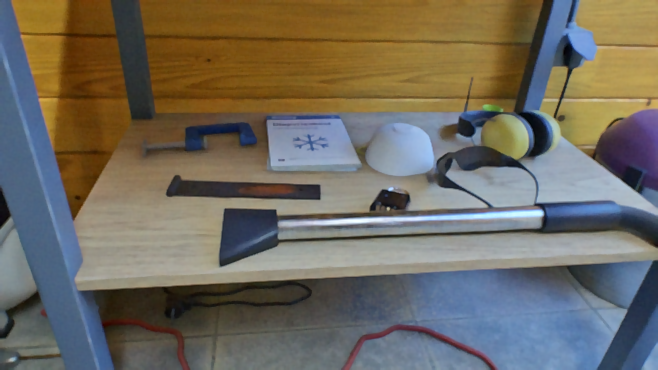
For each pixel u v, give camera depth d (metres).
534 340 0.937
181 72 0.941
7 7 0.398
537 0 0.962
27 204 0.464
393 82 1.012
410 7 0.935
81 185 1.038
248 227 0.578
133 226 0.614
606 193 0.753
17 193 0.456
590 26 1.007
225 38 0.927
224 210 0.622
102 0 0.855
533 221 0.627
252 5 0.894
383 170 0.772
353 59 0.974
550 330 0.962
